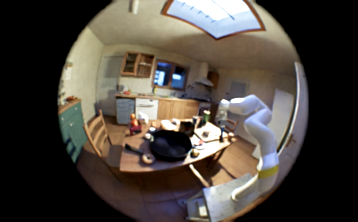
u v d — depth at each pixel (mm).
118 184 363
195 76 2991
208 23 945
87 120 988
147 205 252
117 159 488
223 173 908
